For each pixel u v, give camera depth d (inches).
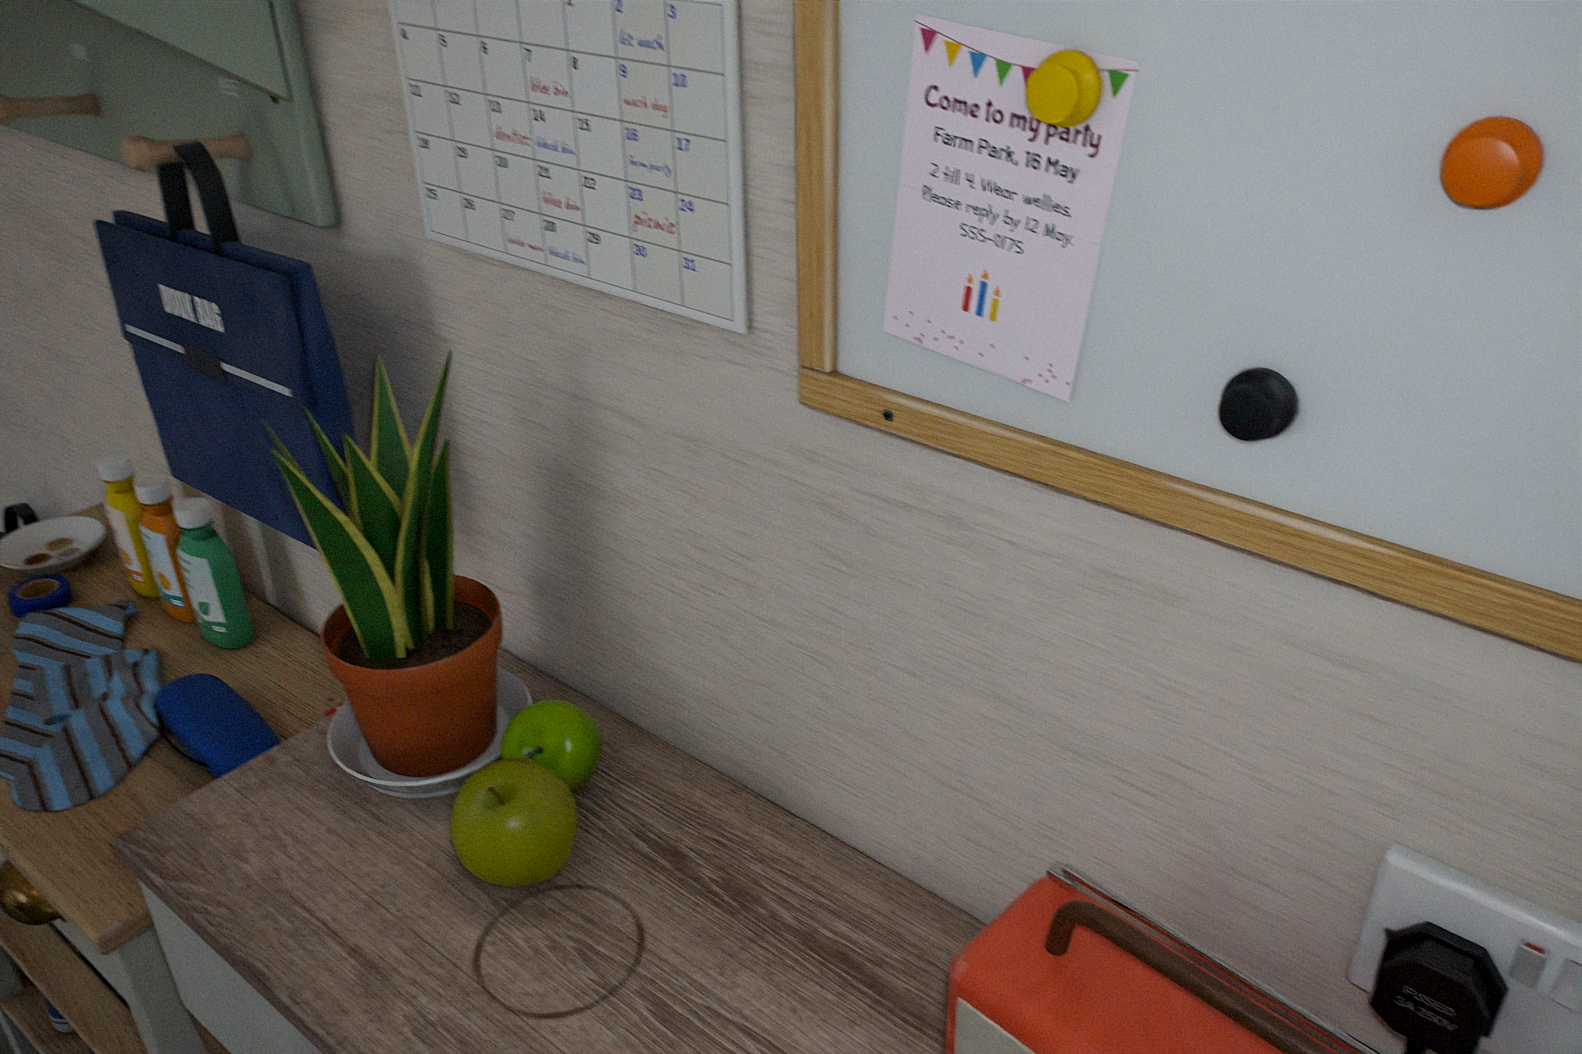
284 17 33.89
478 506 38.52
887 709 30.13
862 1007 28.74
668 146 27.11
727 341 28.62
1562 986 21.30
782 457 28.98
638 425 31.92
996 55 20.97
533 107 29.38
